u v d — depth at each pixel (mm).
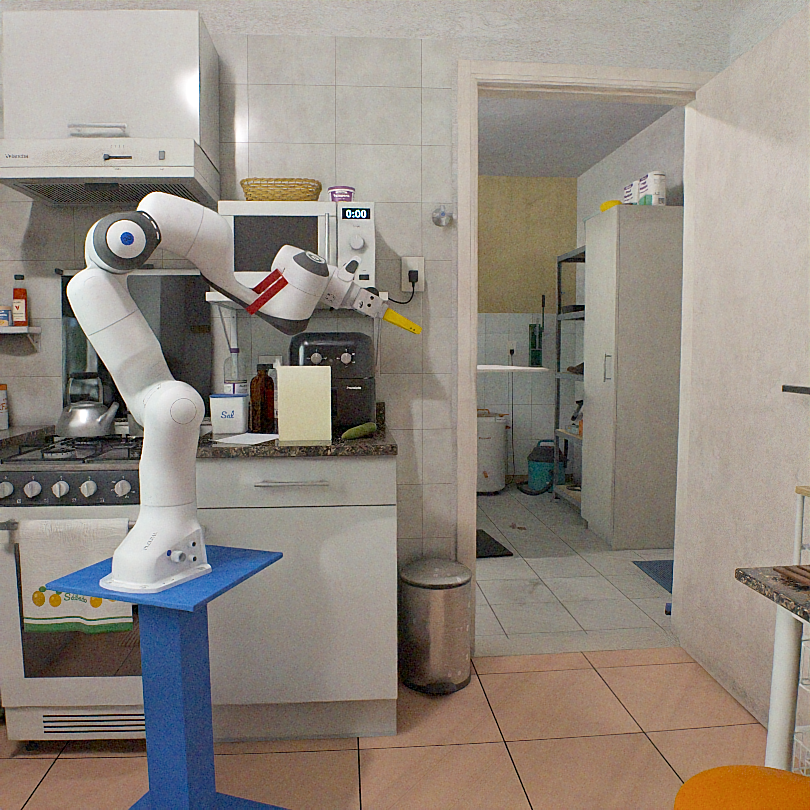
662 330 3844
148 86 1992
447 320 2457
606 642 2691
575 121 4299
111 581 1299
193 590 1276
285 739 2024
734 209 2212
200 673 1429
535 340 5836
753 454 2120
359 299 1568
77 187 2048
